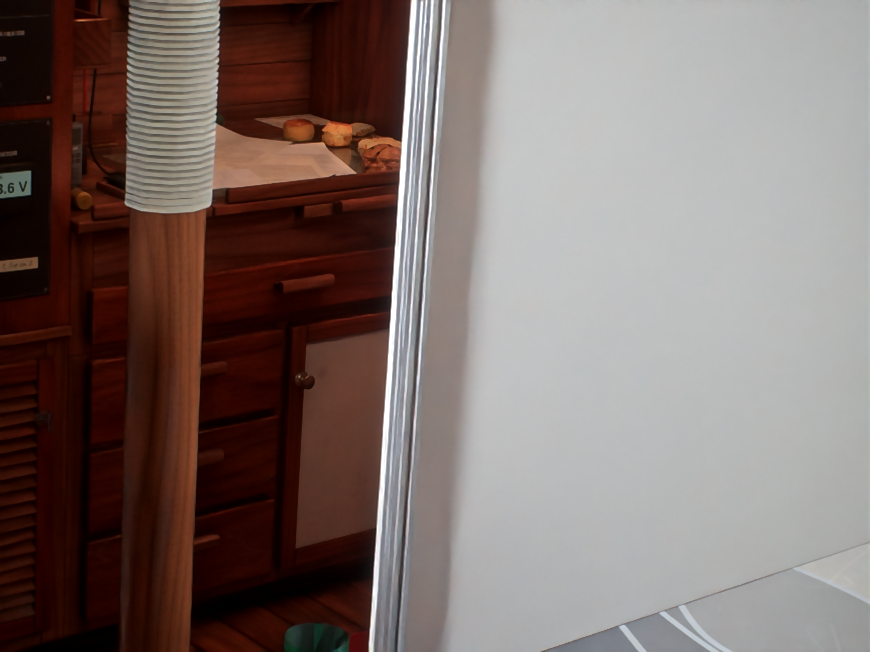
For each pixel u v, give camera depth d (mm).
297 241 3883
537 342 1788
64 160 3495
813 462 2112
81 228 3524
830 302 2058
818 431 2104
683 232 1878
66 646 3841
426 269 1649
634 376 1887
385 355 4091
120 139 4197
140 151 2444
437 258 1681
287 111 4567
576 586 1912
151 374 2521
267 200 3778
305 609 4103
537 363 1795
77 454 3677
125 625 2635
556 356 1809
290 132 4281
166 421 2540
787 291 2006
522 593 1864
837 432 2126
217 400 3830
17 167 3421
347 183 3893
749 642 1955
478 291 1723
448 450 1750
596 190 1786
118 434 3700
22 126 3420
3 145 3406
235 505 3944
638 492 1936
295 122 4280
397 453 1690
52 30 3409
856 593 2086
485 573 1823
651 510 1956
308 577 4206
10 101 3393
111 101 4256
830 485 2144
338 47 4489
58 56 3434
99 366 3632
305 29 4539
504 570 1839
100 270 3604
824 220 2015
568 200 1766
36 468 3605
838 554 2183
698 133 1856
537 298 1773
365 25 4407
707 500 2010
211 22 2417
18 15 3360
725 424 1997
